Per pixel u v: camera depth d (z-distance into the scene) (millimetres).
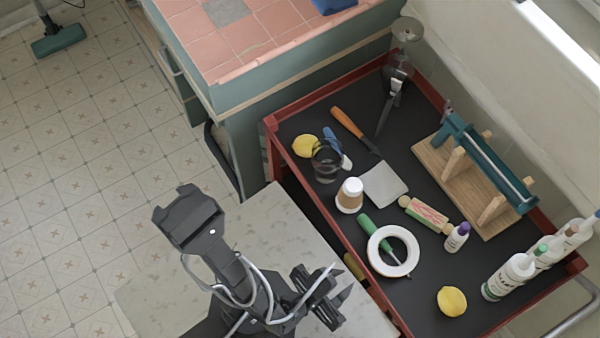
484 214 1325
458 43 1436
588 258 1394
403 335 1604
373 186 1427
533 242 1377
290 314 1087
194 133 2486
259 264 1359
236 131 1636
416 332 1289
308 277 1108
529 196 1261
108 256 2247
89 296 2179
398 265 1357
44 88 2603
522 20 1129
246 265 1023
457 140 1313
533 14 1123
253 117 1626
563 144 1274
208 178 2389
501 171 1299
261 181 2005
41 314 2152
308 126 1529
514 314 1303
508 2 1142
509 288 1206
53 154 2452
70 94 2586
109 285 2196
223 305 1159
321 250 1372
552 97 1230
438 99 1529
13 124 2521
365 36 1572
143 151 2451
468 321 1297
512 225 1397
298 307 1038
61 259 2245
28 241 2280
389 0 1495
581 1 1129
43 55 2659
